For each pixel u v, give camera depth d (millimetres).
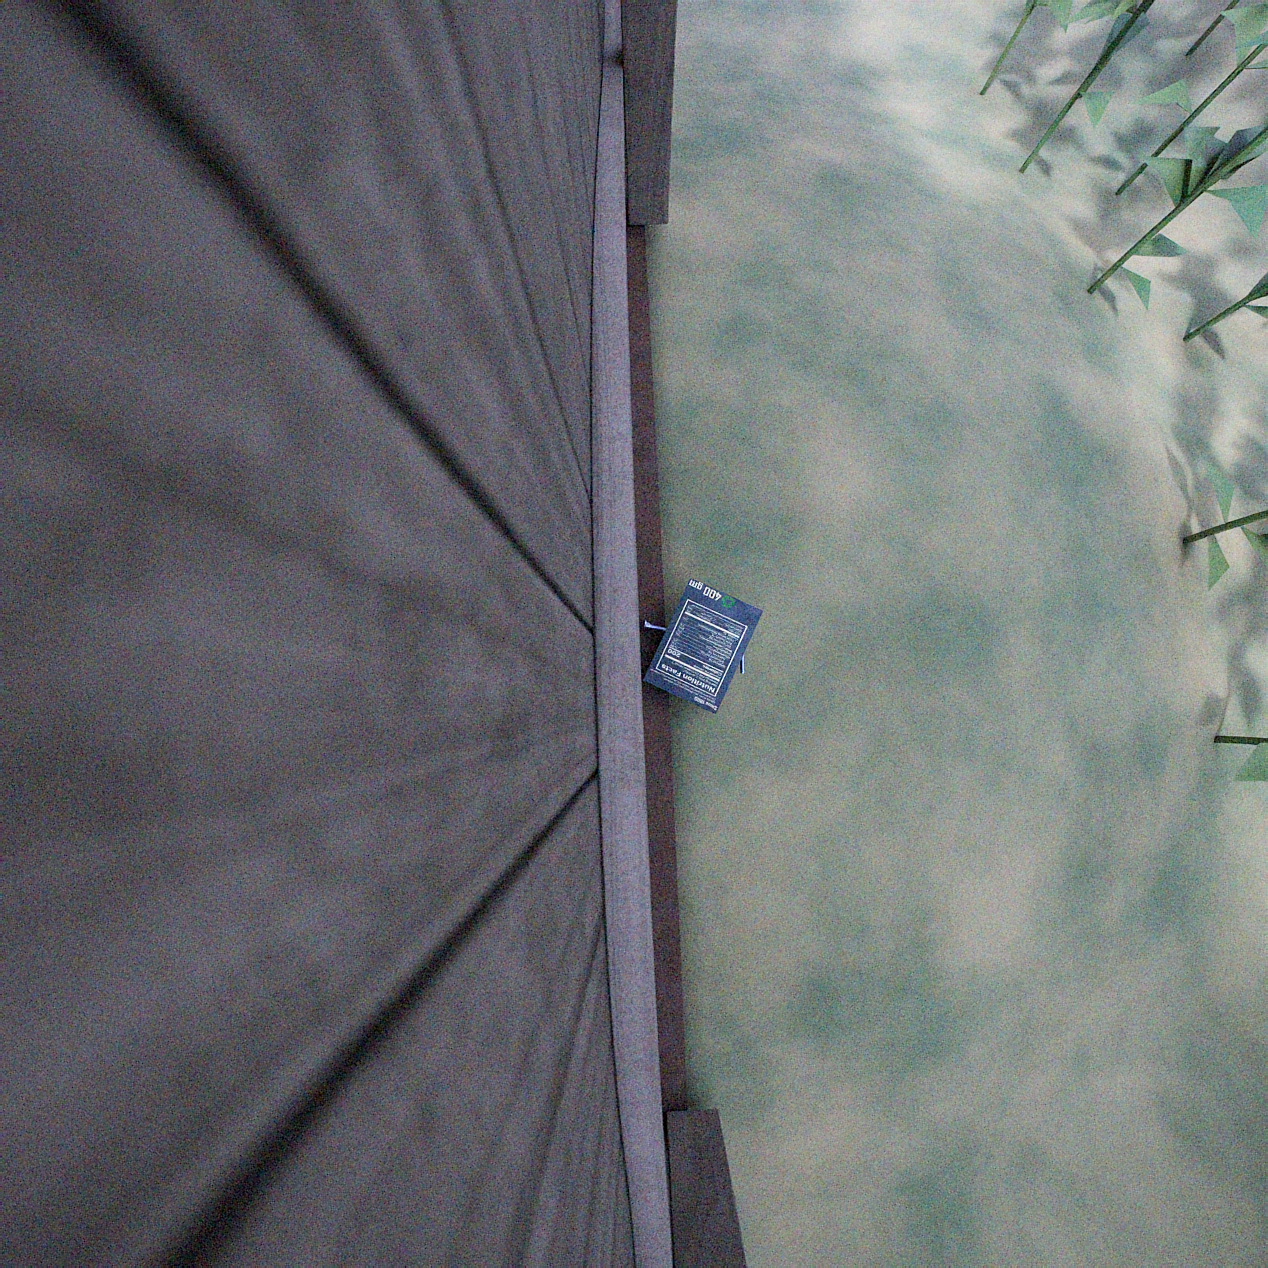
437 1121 66
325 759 59
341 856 60
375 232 64
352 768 65
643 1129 313
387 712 77
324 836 57
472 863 109
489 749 128
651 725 746
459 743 107
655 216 887
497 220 131
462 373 113
